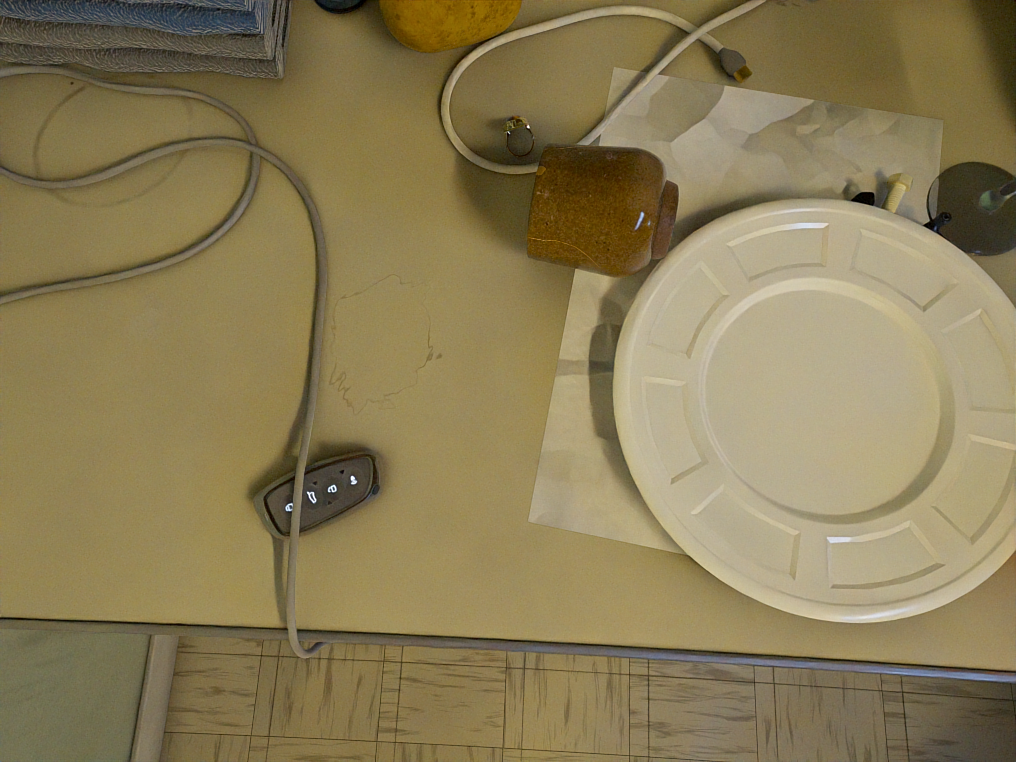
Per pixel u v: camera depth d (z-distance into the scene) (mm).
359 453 403
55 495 412
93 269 444
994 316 414
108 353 432
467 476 413
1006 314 413
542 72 475
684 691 1183
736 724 1171
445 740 1168
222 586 400
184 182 458
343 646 1202
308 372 428
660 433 402
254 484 413
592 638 393
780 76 473
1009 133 462
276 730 1173
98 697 995
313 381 420
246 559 403
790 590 379
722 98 469
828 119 465
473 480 413
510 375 427
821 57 476
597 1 487
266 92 473
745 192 454
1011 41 477
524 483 412
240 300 439
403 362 430
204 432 420
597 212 372
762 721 1172
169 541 406
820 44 478
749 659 389
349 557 403
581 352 430
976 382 410
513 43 480
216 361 430
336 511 396
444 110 462
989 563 381
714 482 396
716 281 423
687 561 402
